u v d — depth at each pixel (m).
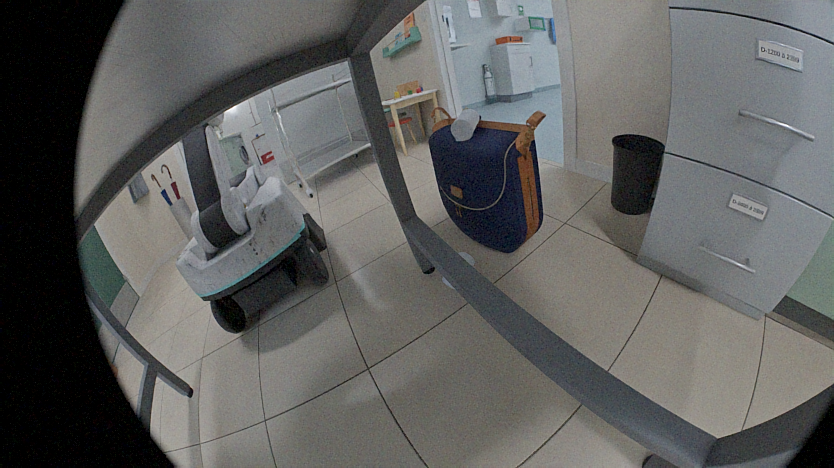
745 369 0.222
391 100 1.747
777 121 0.173
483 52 3.035
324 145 2.050
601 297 0.556
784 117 0.171
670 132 0.395
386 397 0.397
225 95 0.257
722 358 0.282
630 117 0.824
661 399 0.282
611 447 0.237
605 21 0.692
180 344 0.352
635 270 0.599
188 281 0.348
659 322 0.438
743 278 0.323
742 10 0.151
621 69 0.755
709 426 0.173
